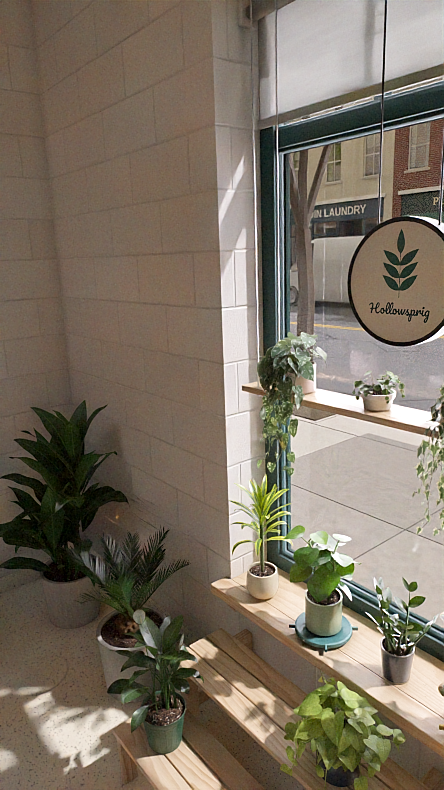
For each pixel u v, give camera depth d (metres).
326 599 1.871
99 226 2.562
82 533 3.379
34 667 2.537
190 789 1.703
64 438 2.644
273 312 2.055
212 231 1.936
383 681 1.678
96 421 2.981
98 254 2.619
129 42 2.115
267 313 2.081
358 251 1.546
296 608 2.039
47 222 2.925
